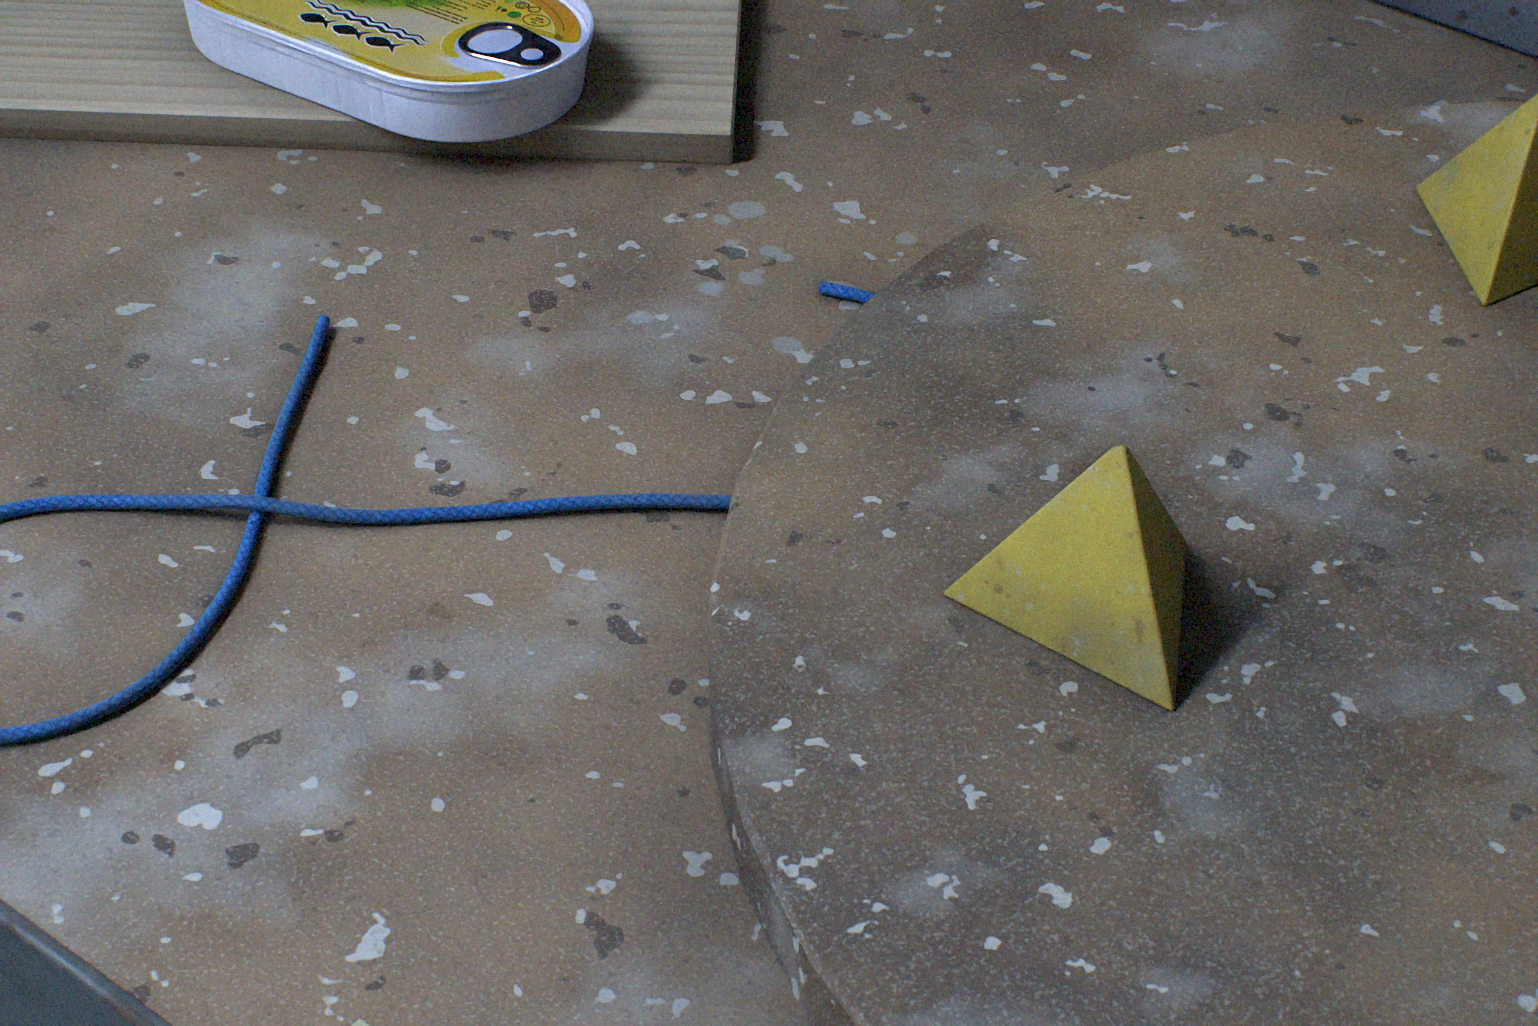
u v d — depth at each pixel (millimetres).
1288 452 665
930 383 685
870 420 671
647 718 653
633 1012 579
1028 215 751
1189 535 637
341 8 876
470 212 837
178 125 861
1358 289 725
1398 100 910
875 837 554
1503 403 685
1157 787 568
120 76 875
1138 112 899
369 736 645
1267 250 740
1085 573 595
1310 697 592
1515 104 810
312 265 810
